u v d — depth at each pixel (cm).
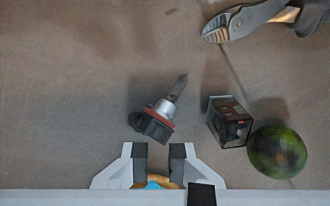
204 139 25.2
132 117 20.4
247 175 29.9
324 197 10.5
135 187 22.8
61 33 16.9
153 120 18.4
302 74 24.0
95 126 21.3
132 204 9.8
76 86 19.1
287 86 24.3
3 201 9.7
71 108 19.9
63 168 22.7
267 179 31.3
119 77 19.6
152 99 21.3
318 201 10.2
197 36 19.4
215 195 10.2
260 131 24.3
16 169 21.5
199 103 22.7
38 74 17.9
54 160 22.0
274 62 22.5
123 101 20.7
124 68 19.3
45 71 17.9
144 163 14.0
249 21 18.4
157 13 17.8
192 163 13.5
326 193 10.7
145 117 19.3
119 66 19.1
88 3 16.4
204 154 26.2
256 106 24.6
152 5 17.5
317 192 10.8
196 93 22.1
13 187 22.4
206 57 20.5
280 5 18.3
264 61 22.2
